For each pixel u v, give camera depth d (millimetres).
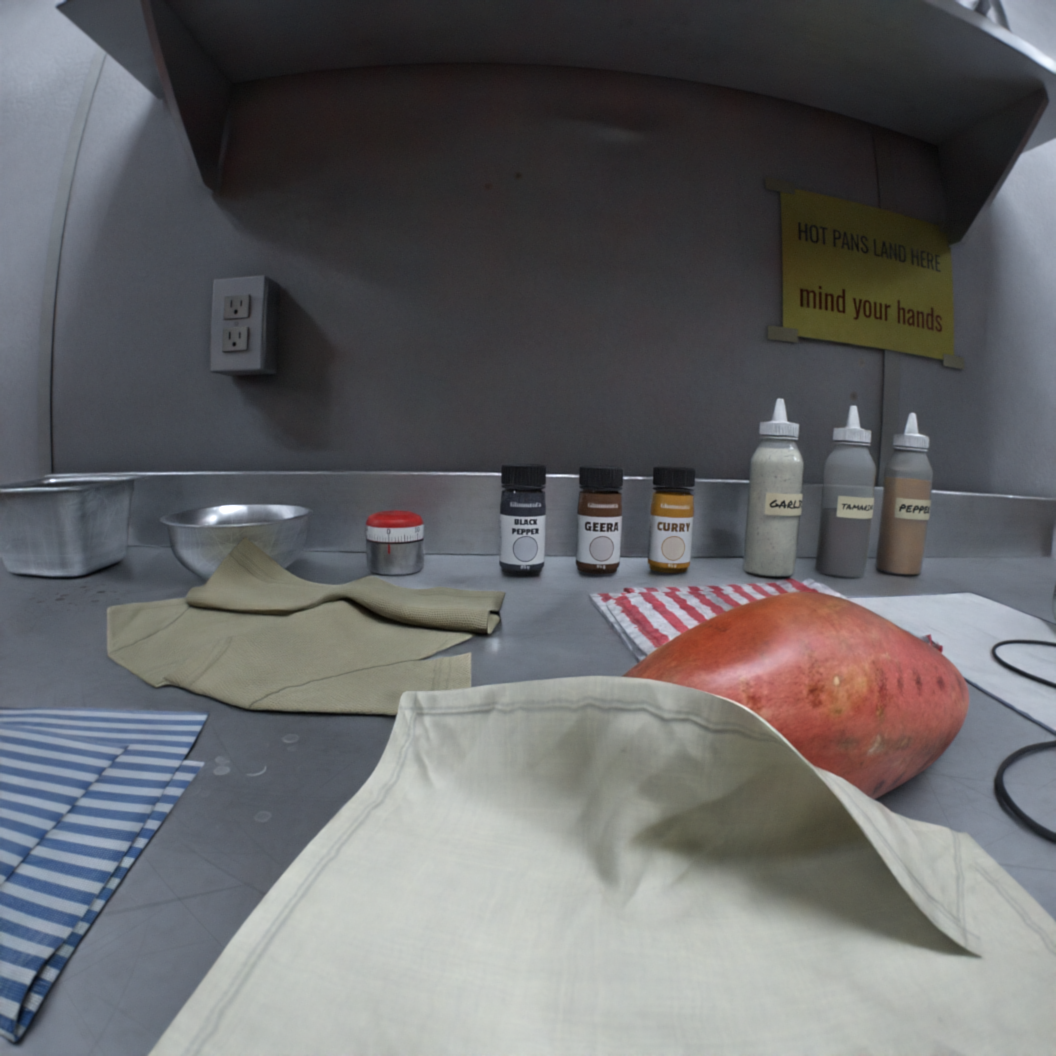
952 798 194
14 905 105
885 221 657
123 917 122
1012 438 726
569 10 484
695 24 490
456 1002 116
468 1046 103
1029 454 732
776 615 179
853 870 160
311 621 375
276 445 663
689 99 620
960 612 459
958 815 182
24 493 440
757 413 695
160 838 163
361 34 512
